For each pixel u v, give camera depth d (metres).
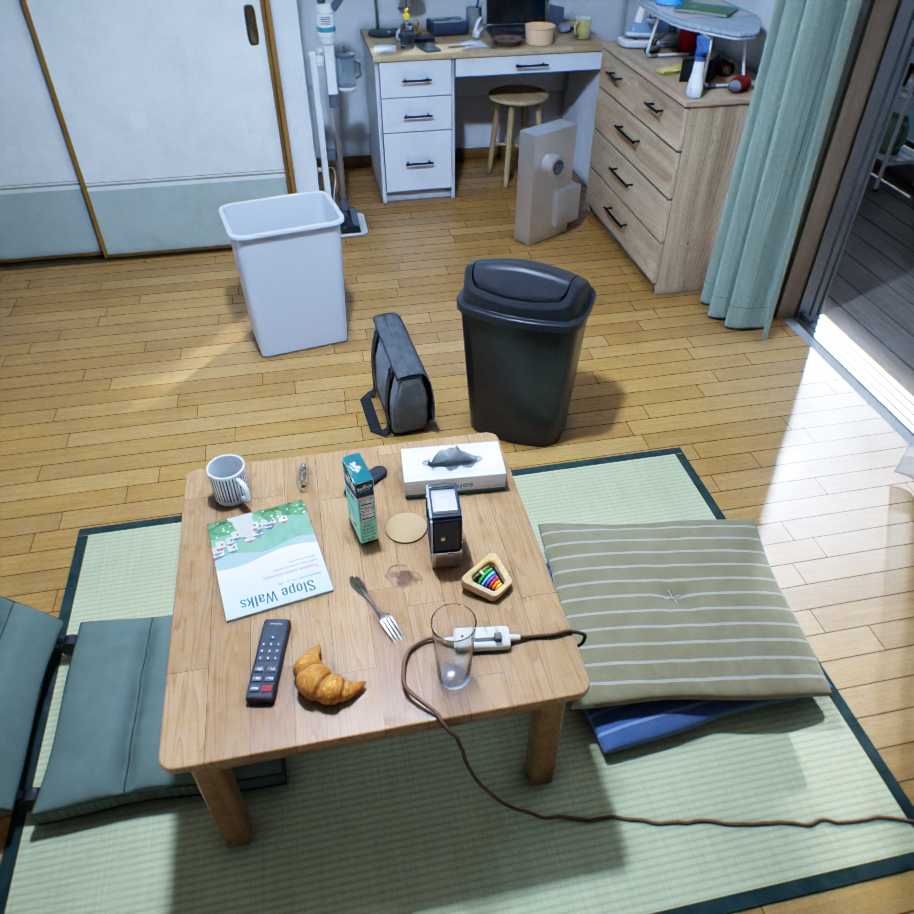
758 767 1.666
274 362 2.854
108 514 2.251
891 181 4.203
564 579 1.903
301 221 2.853
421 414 2.469
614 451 2.472
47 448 2.477
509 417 2.428
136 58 2.991
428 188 3.942
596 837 1.554
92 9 2.861
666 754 1.689
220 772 1.345
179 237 3.477
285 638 1.420
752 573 1.912
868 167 2.716
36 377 2.777
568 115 4.279
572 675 1.381
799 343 2.960
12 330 3.019
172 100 3.111
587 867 1.510
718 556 1.950
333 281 2.771
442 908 1.454
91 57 2.959
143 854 1.527
